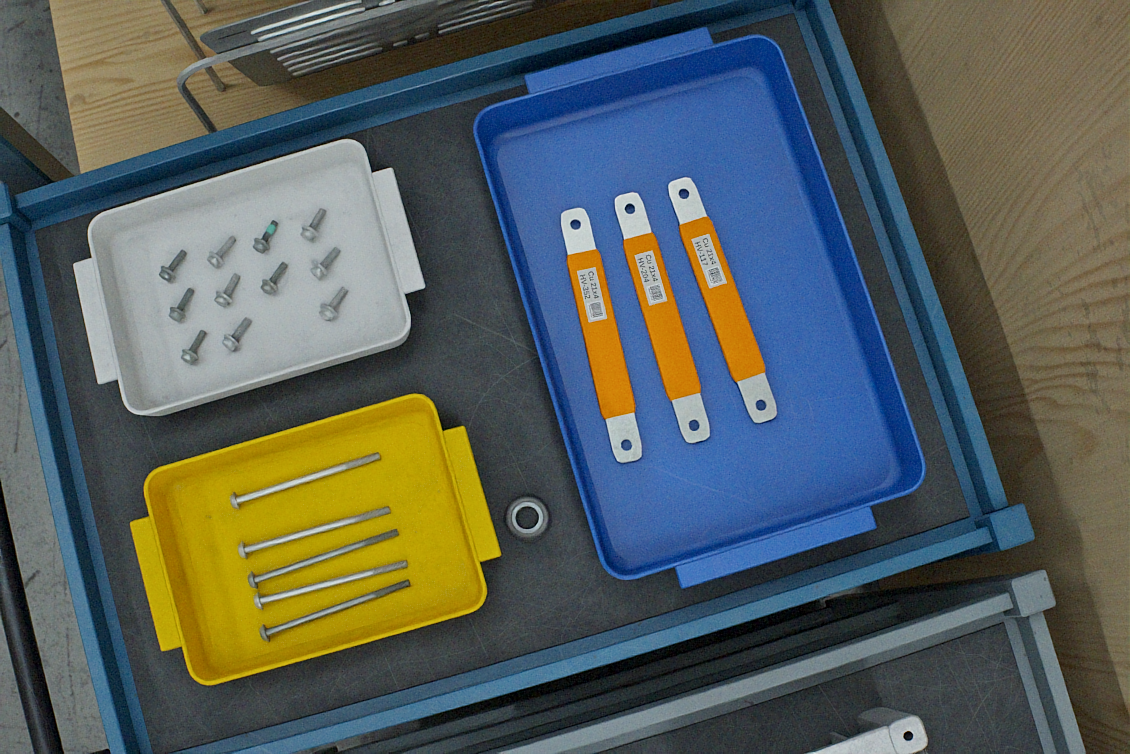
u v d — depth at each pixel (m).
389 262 1.004
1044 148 0.864
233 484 0.977
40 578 1.816
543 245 1.012
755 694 0.954
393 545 0.969
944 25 0.968
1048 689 0.930
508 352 1.000
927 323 0.986
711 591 0.967
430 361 0.999
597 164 1.024
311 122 1.016
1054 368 0.953
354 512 0.974
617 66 0.991
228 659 0.953
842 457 0.981
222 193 1.007
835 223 0.979
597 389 0.984
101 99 1.316
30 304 0.995
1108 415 0.881
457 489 0.941
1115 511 0.910
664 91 1.035
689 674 1.259
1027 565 1.122
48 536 1.827
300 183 1.021
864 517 0.927
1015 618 0.964
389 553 0.968
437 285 1.010
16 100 1.954
